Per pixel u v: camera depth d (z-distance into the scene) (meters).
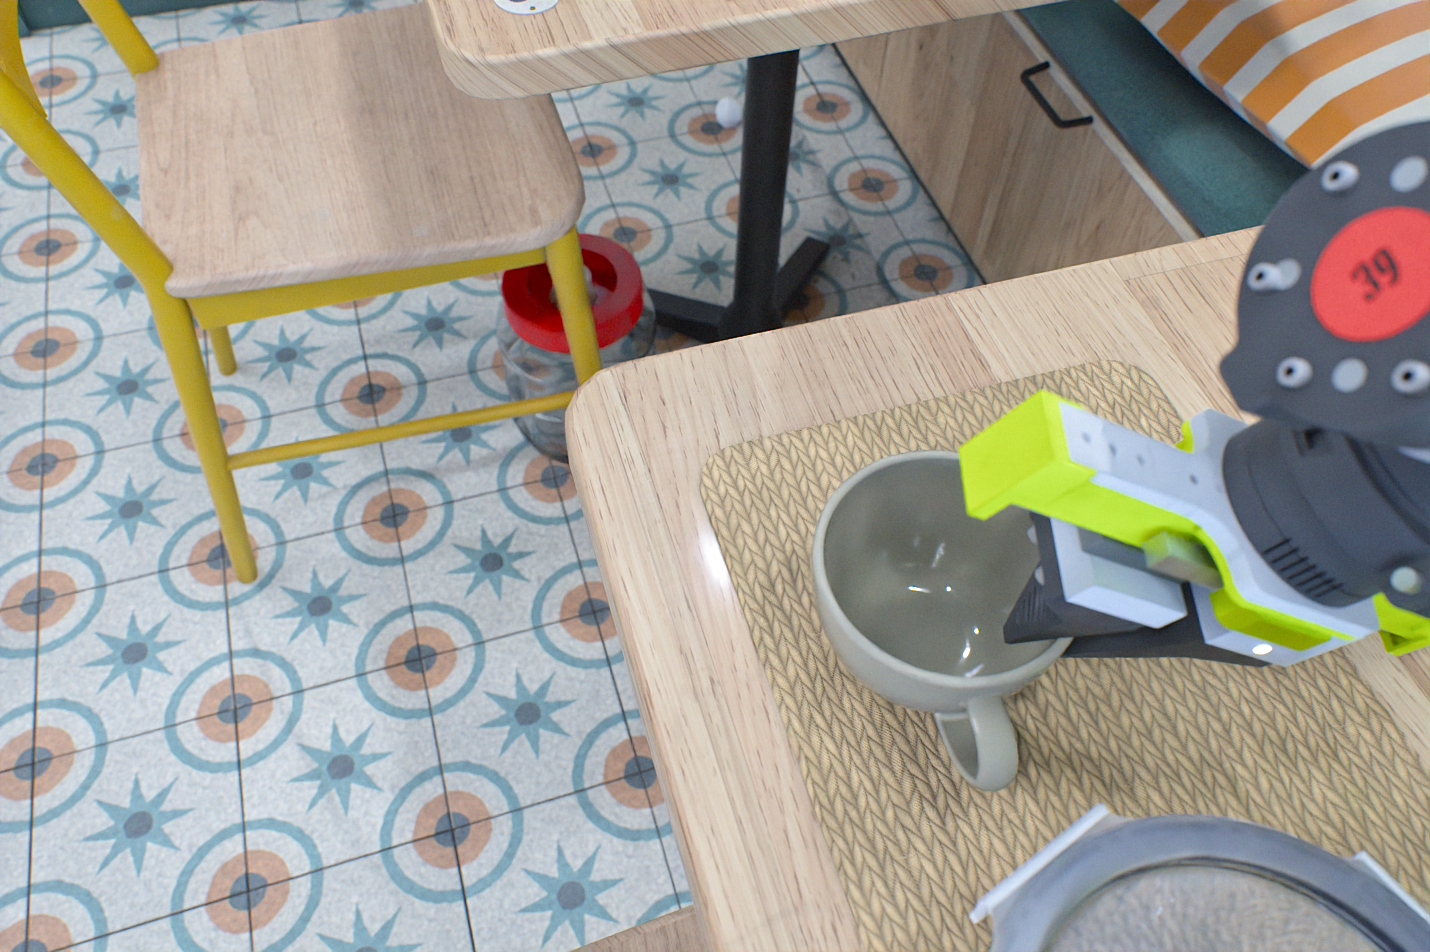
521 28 0.672
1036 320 0.543
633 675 0.435
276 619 1.271
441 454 1.411
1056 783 0.406
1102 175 1.205
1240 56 1.021
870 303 1.583
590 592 1.301
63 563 1.307
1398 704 0.430
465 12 0.680
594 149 1.764
